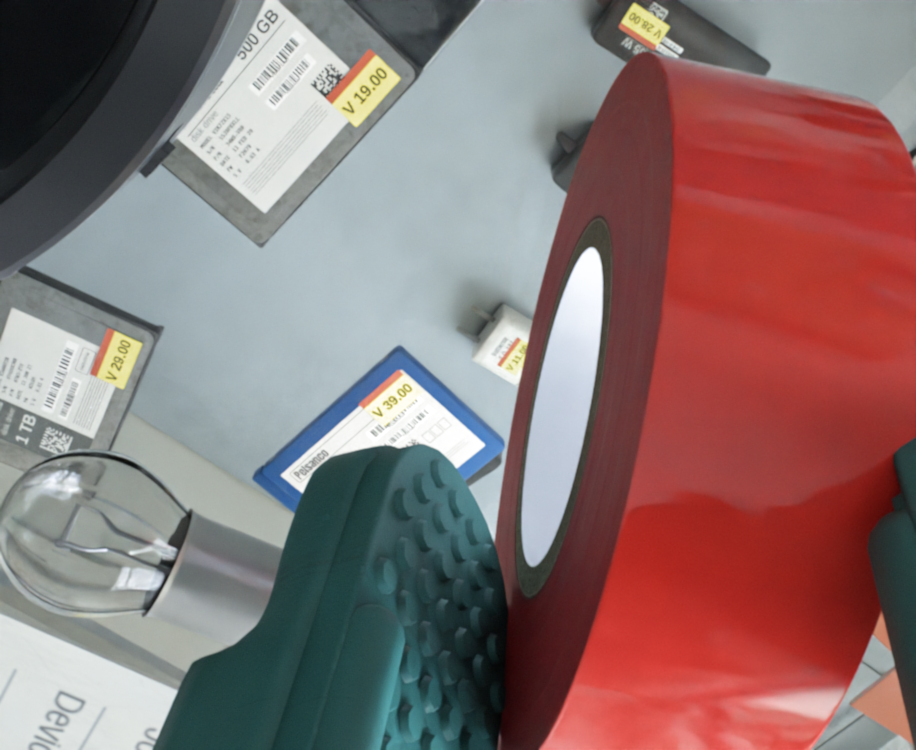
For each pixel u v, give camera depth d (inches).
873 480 2.61
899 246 2.76
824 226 2.75
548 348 4.50
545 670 3.19
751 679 2.76
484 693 3.75
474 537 3.96
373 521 3.31
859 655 2.71
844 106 3.20
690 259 2.65
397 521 3.43
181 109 3.93
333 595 3.09
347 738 2.67
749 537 2.61
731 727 2.87
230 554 5.43
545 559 3.56
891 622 2.30
